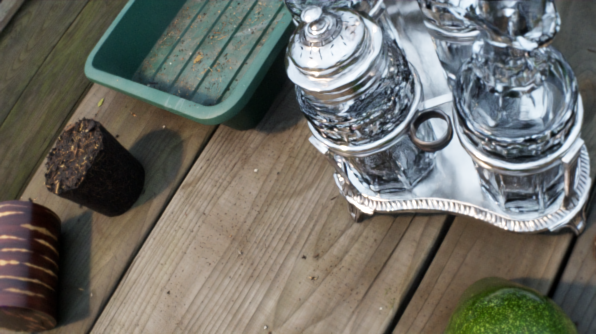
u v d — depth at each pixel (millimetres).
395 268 326
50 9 1517
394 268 326
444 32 276
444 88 315
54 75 1613
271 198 395
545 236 288
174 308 389
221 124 457
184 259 407
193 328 373
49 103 1633
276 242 375
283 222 381
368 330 315
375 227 346
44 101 1616
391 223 341
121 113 535
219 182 427
